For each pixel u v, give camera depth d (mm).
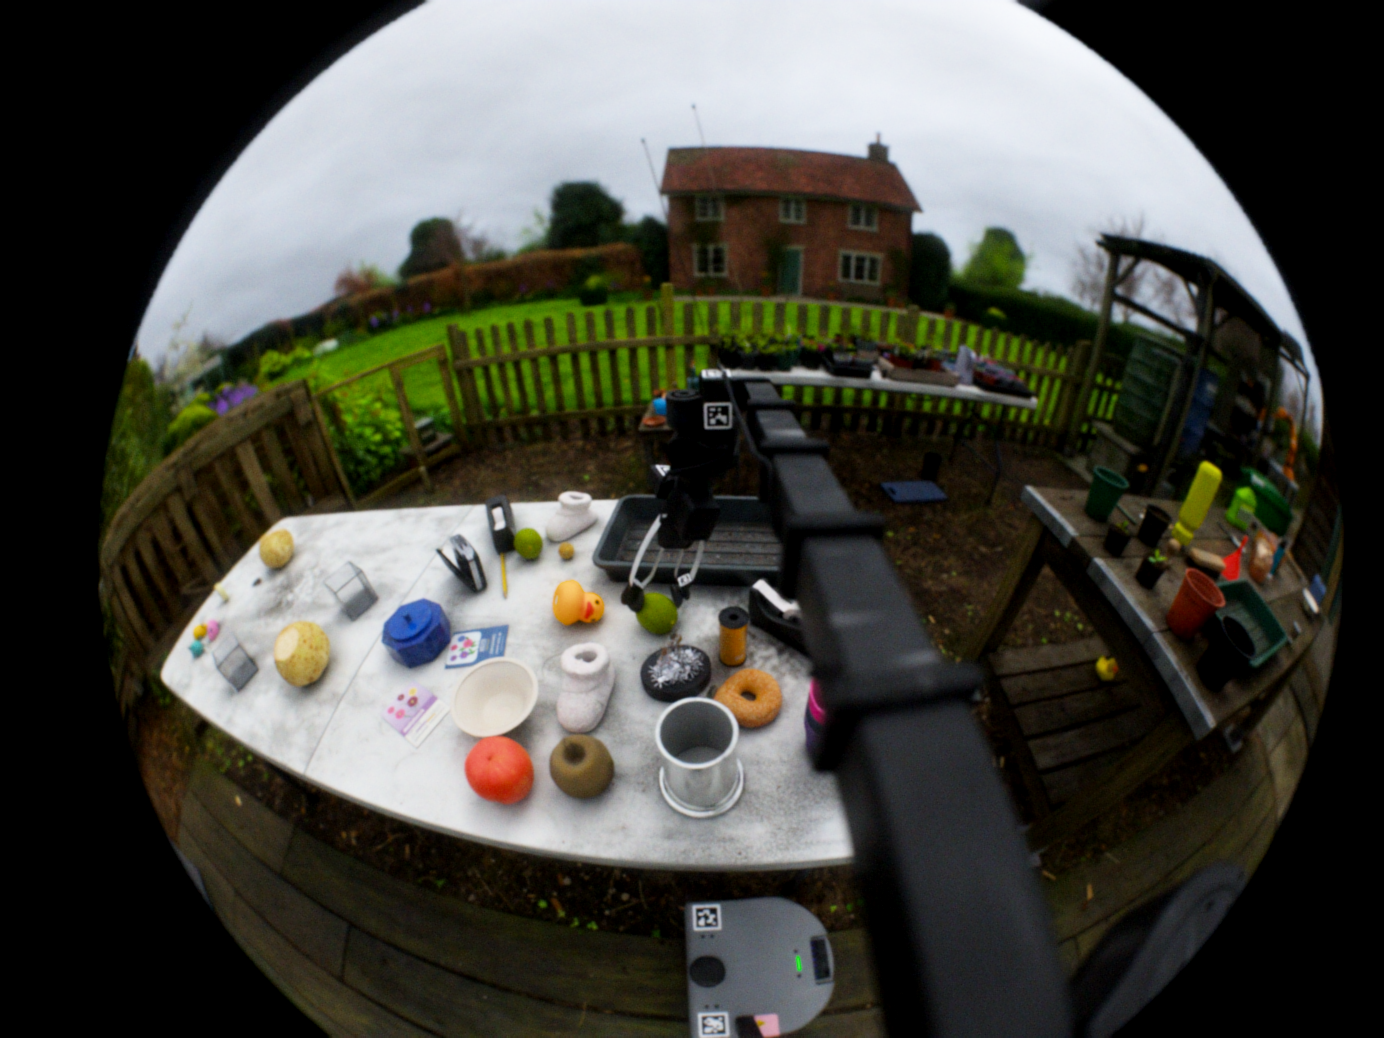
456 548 702
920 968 67
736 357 1956
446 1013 500
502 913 790
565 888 879
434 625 598
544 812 426
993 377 1932
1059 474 2869
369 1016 369
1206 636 493
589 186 18385
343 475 2169
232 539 1470
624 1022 593
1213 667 394
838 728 136
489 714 521
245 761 907
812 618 194
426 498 2561
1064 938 610
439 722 510
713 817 433
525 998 605
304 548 854
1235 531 809
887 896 92
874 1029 552
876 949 92
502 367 2814
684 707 429
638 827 421
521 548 774
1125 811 864
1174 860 628
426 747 475
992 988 56
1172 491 2222
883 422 3202
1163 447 1944
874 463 2844
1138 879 650
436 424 3286
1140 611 571
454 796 425
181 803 523
